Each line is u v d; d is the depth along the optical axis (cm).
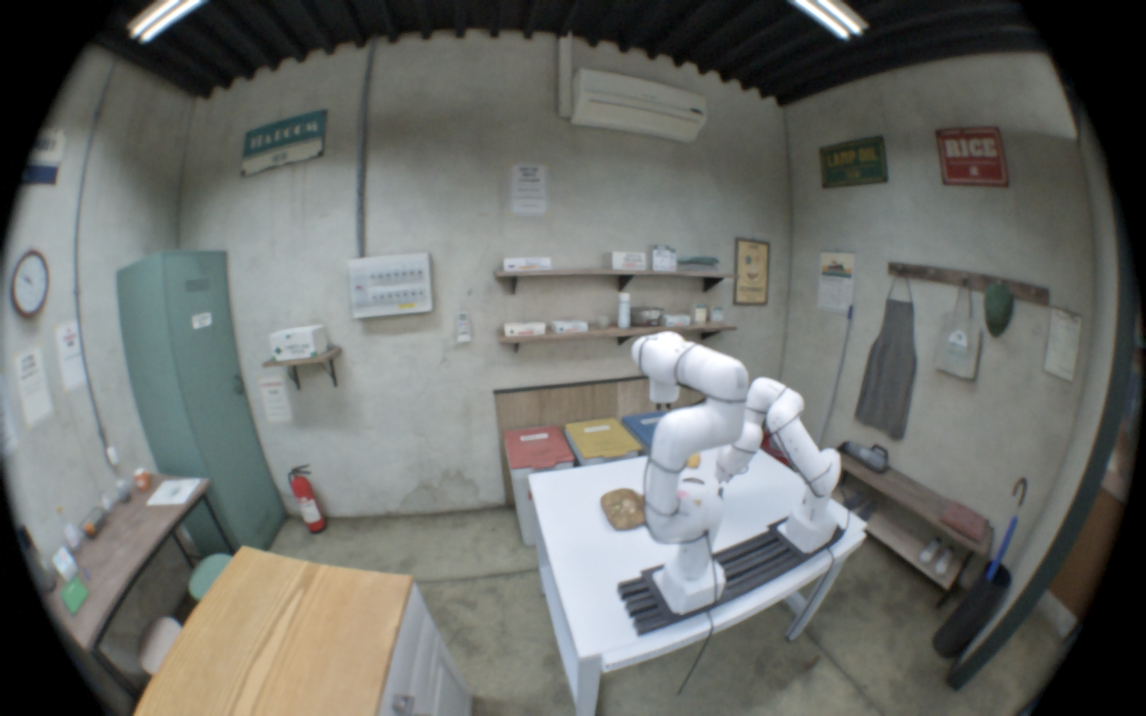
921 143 97.5
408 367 176.7
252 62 90.9
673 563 69.6
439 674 68.8
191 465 99.4
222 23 45.1
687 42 144.7
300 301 150.8
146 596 49.7
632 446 175.2
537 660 108.9
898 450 143.8
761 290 223.4
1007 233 61.1
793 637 97.7
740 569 73.1
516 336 167.3
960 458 99.4
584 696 66.2
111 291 60.4
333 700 33.2
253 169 121.1
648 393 218.7
